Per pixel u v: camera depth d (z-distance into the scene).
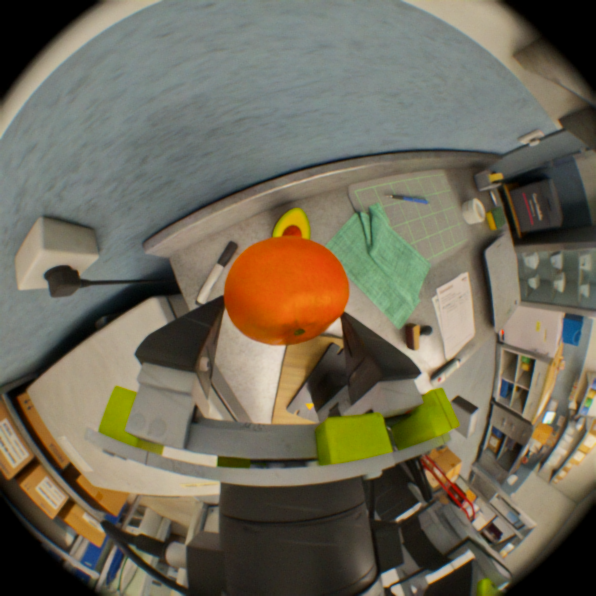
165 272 0.474
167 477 0.360
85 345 0.300
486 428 1.903
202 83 0.072
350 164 0.275
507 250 0.417
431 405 0.069
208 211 0.254
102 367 0.312
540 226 0.792
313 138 0.198
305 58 0.075
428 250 0.394
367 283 0.379
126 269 0.302
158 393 0.053
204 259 0.334
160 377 0.054
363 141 0.234
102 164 0.083
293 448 0.055
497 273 0.412
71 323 0.322
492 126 0.178
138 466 0.343
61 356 0.537
